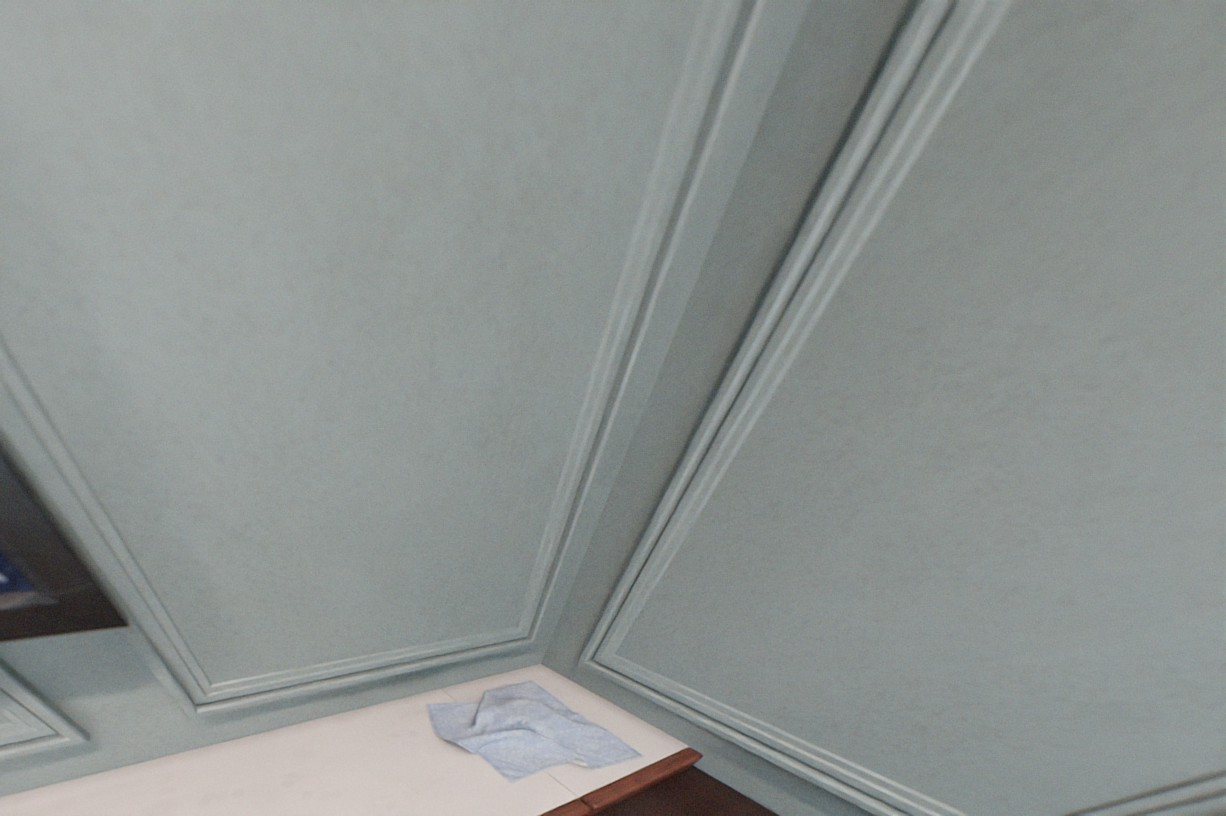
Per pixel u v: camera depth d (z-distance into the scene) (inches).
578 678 38.53
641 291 18.54
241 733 29.46
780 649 23.63
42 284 11.49
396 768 27.81
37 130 9.84
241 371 14.77
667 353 21.92
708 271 19.24
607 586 31.44
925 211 14.15
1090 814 16.81
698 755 30.51
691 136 15.19
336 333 15.16
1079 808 17.10
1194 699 13.99
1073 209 12.21
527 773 27.98
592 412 22.28
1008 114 12.37
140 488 16.01
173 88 10.21
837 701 22.46
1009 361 14.08
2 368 12.15
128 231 11.48
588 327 19.09
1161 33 10.46
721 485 22.52
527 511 25.89
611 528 29.05
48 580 14.57
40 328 12.05
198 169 11.24
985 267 13.70
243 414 15.72
